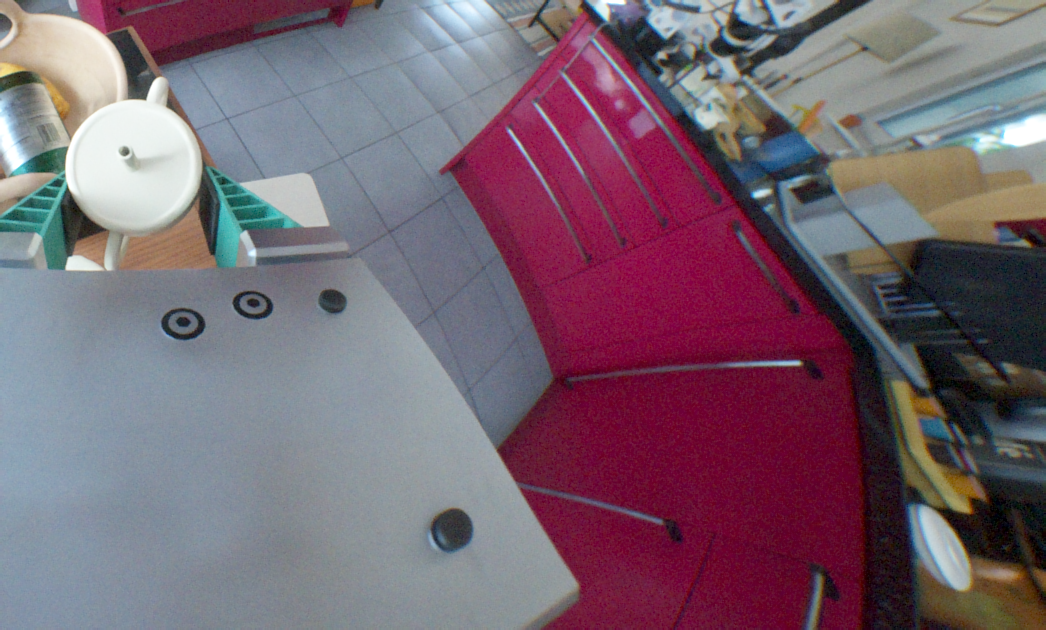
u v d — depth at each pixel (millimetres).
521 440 582
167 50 1461
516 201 847
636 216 392
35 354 57
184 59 1550
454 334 897
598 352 496
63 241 128
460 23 1676
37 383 51
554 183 678
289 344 57
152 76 476
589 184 528
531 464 432
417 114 1342
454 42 1582
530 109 715
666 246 304
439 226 1091
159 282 75
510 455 531
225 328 62
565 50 530
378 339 55
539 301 803
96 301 70
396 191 1176
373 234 1107
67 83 440
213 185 137
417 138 1281
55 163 300
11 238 92
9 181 242
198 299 70
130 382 52
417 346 52
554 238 699
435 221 1102
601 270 513
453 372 835
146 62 490
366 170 1228
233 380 51
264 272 77
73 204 138
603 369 462
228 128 1355
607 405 354
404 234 1094
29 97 312
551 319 741
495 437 675
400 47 1554
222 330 62
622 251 439
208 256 357
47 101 325
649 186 349
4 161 309
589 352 531
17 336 60
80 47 405
